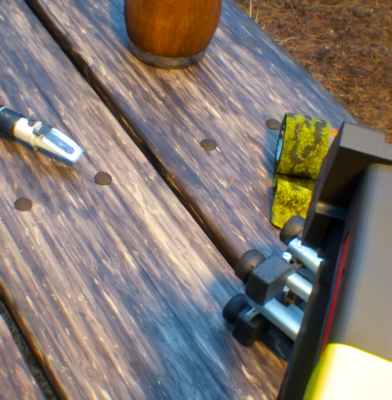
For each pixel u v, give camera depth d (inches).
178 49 42.63
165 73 43.66
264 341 32.55
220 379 31.00
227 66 44.87
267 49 68.35
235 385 30.90
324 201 18.08
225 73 44.40
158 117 41.08
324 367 14.16
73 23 45.79
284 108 43.04
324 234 18.70
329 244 18.68
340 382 13.83
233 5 72.40
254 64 45.38
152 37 42.06
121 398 29.83
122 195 37.03
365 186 16.21
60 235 34.86
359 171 16.82
